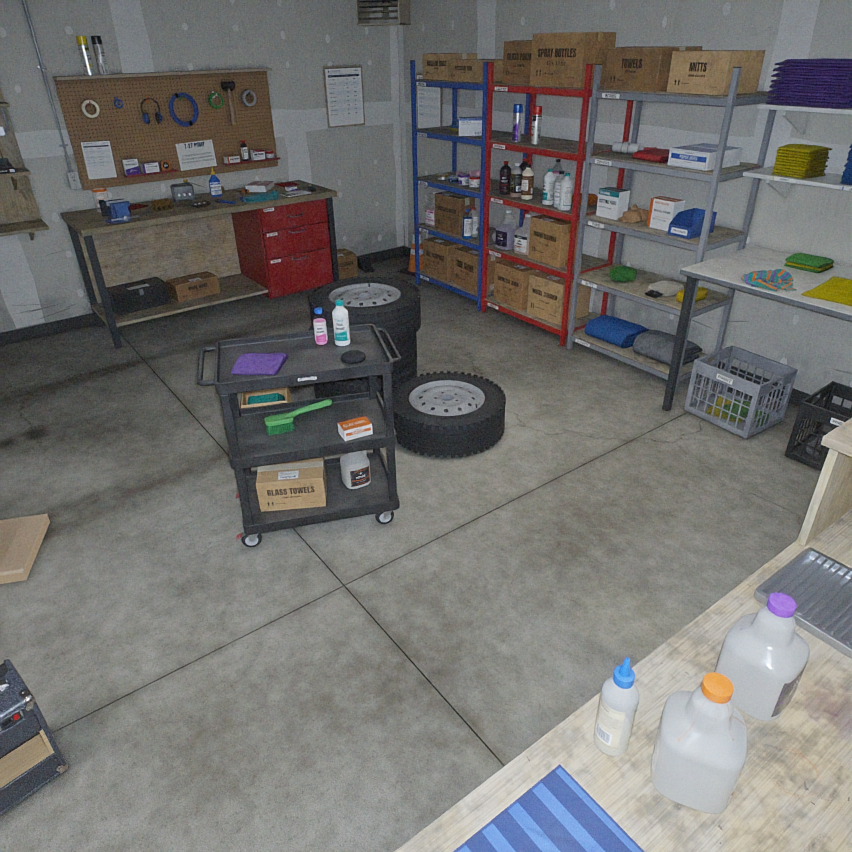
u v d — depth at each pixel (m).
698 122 3.967
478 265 5.331
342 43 5.682
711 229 3.908
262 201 5.158
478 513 3.170
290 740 2.160
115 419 4.029
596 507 3.194
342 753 2.117
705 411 3.959
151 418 4.031
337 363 2.717
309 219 5.466
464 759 2.092
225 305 5.737
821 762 1.127
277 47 5.380
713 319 4.298
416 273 6.083
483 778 2.037
